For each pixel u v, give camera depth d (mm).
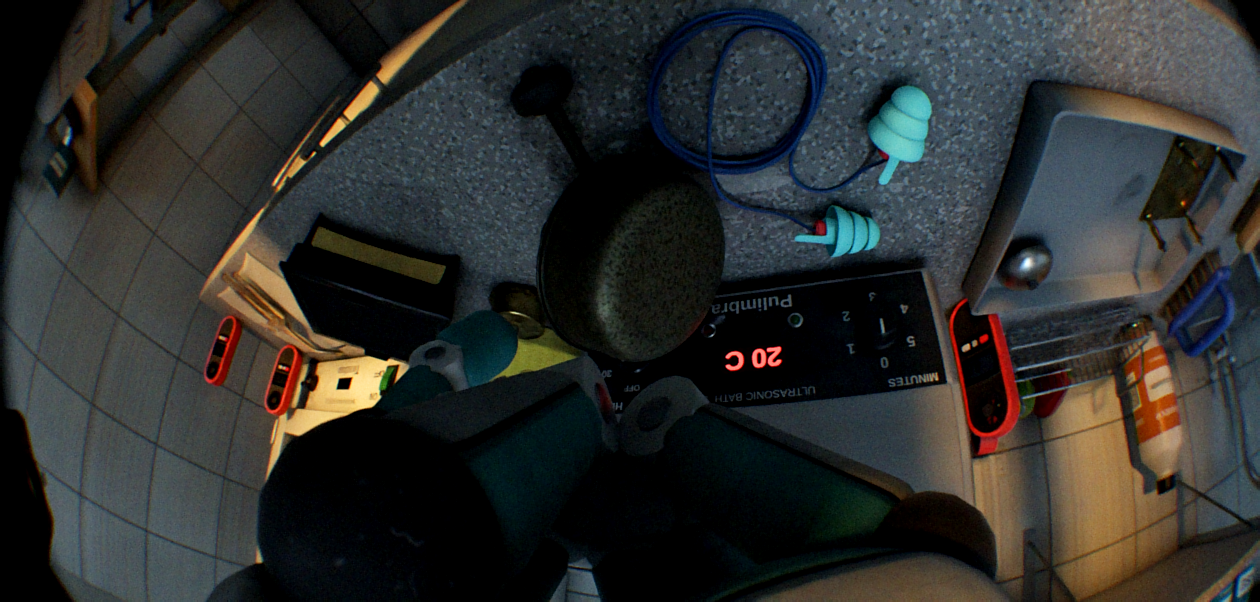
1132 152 132
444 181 241
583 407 60
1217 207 97
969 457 197
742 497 52
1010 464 463
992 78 142
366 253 277
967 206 221
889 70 157
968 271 278
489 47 162
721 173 217
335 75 898
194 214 527
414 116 195
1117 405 397
